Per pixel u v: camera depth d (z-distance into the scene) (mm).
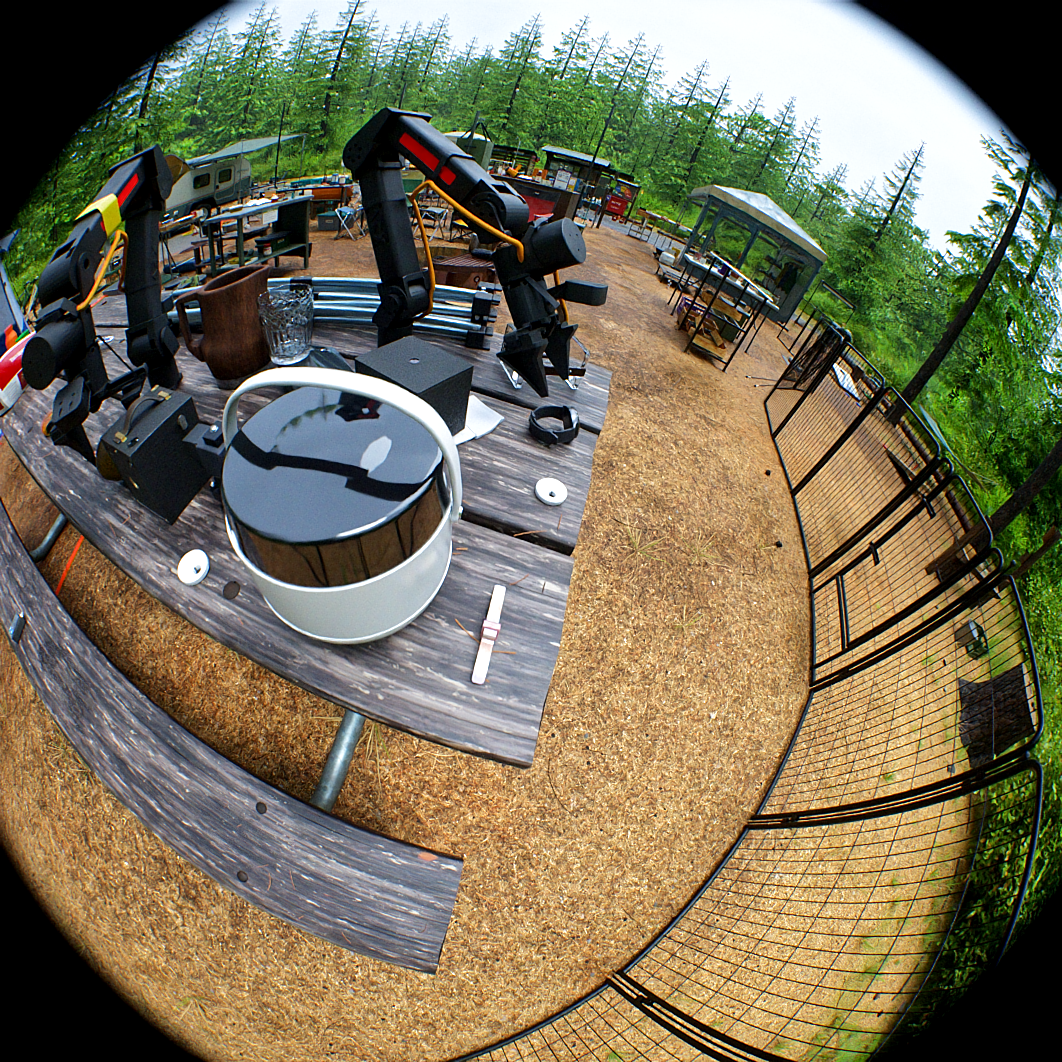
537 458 506
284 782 713
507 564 398
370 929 323
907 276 11622
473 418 511
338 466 201
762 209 5215
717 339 3063
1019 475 4152
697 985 521
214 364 384
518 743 296
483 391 577
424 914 366
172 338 349
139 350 296
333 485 195
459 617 350
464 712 300
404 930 338
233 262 1821
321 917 308
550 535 437
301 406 225
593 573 1373
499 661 336
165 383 380
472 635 343
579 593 1308
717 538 1678
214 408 409
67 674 299
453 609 353
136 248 194
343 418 223
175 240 3346
